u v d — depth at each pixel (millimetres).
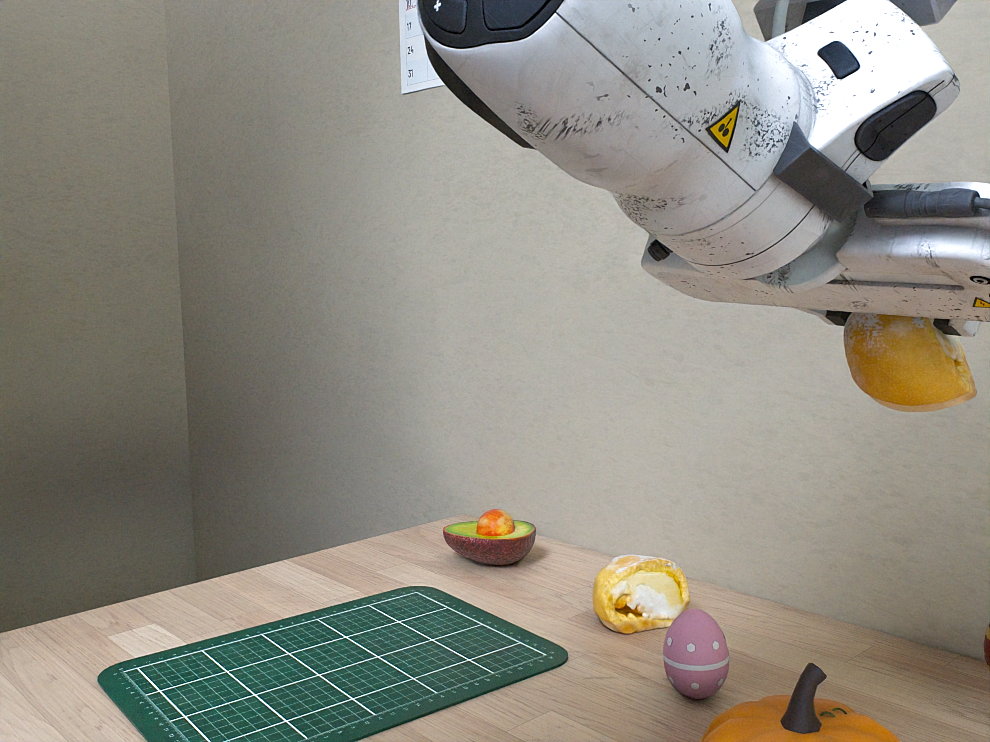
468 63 327
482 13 316
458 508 1172
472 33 320
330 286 1335
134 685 704
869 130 374
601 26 311
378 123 1220
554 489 1048
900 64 373
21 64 1489
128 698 684
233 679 711
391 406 1255
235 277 1533
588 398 999
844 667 716
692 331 895
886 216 400
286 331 1433
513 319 1071
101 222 1587
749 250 398
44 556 1563
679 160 354
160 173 1647
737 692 679
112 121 1587
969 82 697
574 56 314
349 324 1309
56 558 1576
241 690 693
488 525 955
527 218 1040
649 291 928
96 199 1579
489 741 618
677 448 920
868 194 386
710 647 651
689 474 912
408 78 1166
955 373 478
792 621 805
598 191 963
